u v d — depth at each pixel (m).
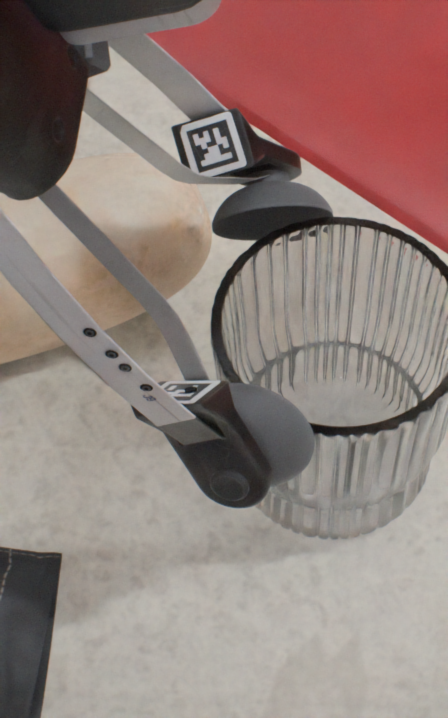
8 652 0.636
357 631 0.647
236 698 0.633
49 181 0.503
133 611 0.648
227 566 0.658
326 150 1.106
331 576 0.658
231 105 1.126
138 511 0.668
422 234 1.081
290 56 1.140
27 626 0.641
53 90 0.499
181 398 0.545
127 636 0.643
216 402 0.545
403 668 0.641
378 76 1.135
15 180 0.496
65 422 0.686
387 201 1.089
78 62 0.518
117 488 0.673
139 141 0.561
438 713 0.633
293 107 1.120
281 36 1.148
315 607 0.651
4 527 0.663
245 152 0.597
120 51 0.572
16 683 0.630
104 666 0.637
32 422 0.686
